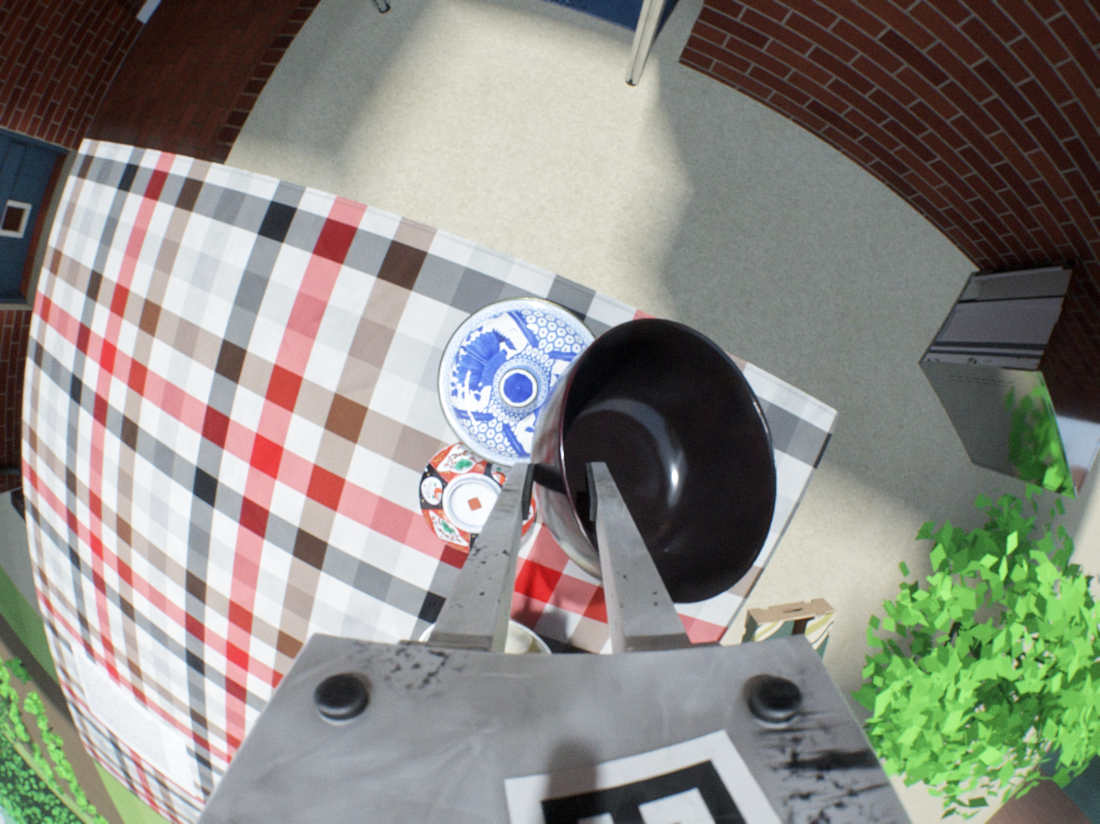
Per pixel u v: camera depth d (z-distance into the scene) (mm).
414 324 456
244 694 540
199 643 530
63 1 621
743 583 485
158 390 475
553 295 448
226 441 480
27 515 526
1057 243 764
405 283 450
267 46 1326
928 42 563
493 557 104
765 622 1365
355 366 463
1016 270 993
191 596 517
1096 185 448
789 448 462
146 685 561
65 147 1269
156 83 1335
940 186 1029
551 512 161
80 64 1027
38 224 1439
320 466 480
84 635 559
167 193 437
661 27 1000
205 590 514
